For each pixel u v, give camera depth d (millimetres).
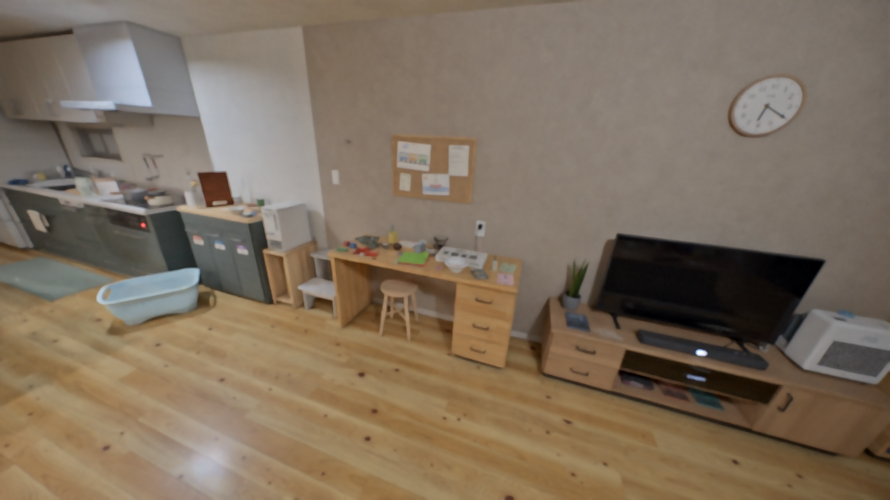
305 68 2123
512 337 2316
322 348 2089
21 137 3247
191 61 2450
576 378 1810
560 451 1463
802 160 1413
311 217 2613
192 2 1732
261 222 2377
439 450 1438
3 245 3529
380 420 1576
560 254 1973
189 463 1327
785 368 1501
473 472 1349
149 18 2021
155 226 2442
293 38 2072
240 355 1984
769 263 1470
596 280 1953
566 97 1647
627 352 1832
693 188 1597
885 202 1369
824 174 1405
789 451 1522
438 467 1363
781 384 1417
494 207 2012
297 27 2034
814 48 1276
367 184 2292
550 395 1791
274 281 2552
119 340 2065
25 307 2377
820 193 1433
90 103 2173
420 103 1932
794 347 1535
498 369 1978
